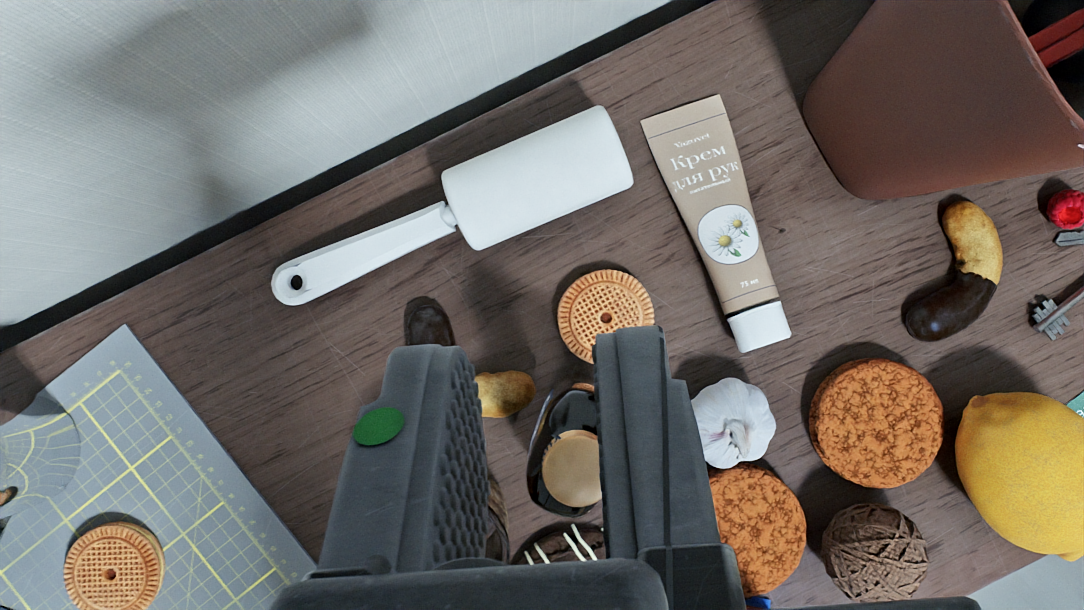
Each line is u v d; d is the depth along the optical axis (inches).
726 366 19.80
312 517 19.70
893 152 16.31
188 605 19.55
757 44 19.93
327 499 19.71
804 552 19.74
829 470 19.77
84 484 19.58
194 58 12.23
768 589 18.96
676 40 19.92
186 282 19.77
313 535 19.69
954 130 13.61
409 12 14.26
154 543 19.39
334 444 19.73
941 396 19.82
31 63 10.37
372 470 4.39
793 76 19.92
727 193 19.18
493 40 17.60
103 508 19.57
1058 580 53.16
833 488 19.77
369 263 18.98
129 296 19.76
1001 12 10.63
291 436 19.72
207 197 18.53
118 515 19.57
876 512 18.22
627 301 19.36
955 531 19.77
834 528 18.48
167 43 11.47
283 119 16.23
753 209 19.86
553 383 19.78
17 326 21.08
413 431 4.58
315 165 20.07
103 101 12.16
